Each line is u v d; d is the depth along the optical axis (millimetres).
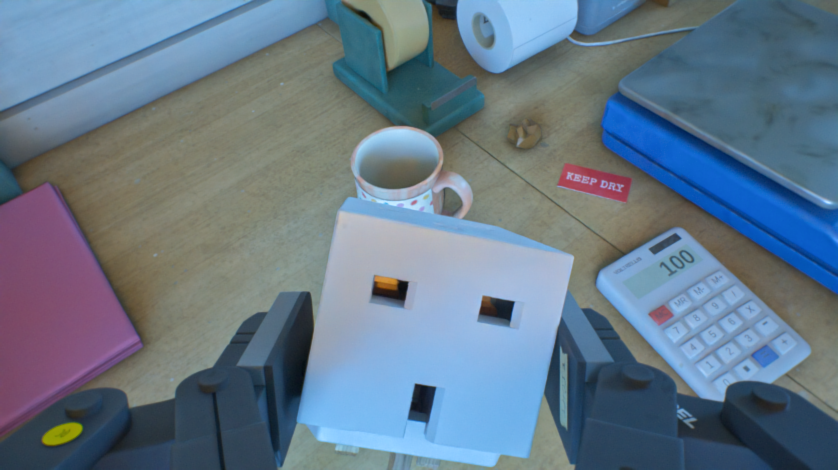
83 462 81
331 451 436
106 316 507
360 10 627
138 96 705
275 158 639
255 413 87
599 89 677
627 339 478
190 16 687
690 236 515
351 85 693
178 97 718
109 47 649
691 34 592
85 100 667
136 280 547
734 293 478
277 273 542
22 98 623
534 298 114
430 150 517
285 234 571
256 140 659
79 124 679
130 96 698
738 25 596
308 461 433
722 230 540
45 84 629
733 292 479
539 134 608
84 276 536
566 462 421
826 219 461
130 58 675
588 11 713
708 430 89
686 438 88
